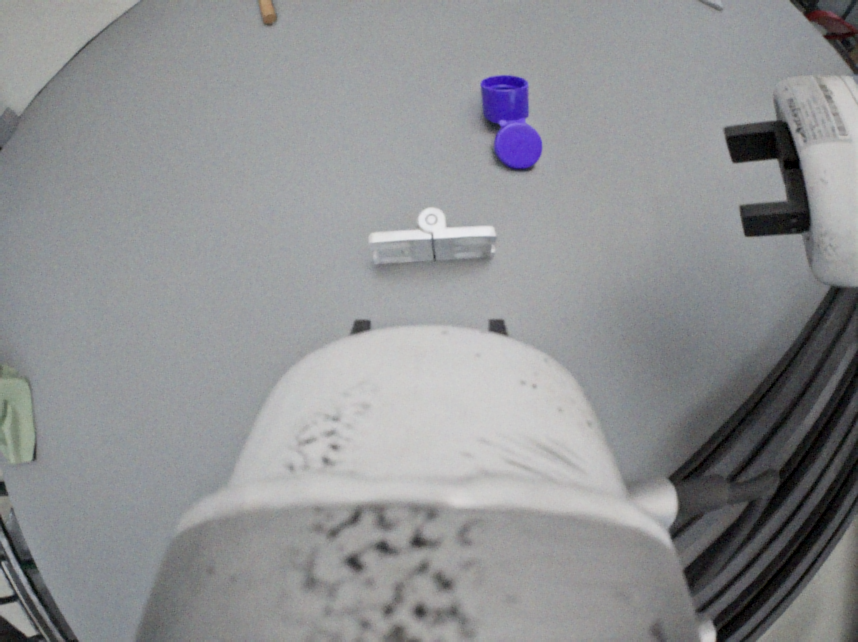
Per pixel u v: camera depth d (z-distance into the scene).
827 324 0.172
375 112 0.245
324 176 0.237
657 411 0.199
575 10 0.263
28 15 0.189
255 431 0.070
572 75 0.246
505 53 0.252
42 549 0.191
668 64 0.249
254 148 0.245
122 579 0.189
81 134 0.271
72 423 0.213
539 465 0.053
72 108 0.285
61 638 0.305
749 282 0.210
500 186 0.229
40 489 0.203
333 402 0.064
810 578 0.136
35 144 0.282
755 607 0.144
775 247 0.214
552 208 0.225
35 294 0.238
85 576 0.188
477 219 0.226
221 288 0.226
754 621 0.137
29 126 0.295
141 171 0.250
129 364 0.220
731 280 0.211
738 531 0.069
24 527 0.195
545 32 0.257
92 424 0.213
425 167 0.234
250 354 0.217
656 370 0.204
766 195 0.222
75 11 0.258
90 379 0.219
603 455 0.063
